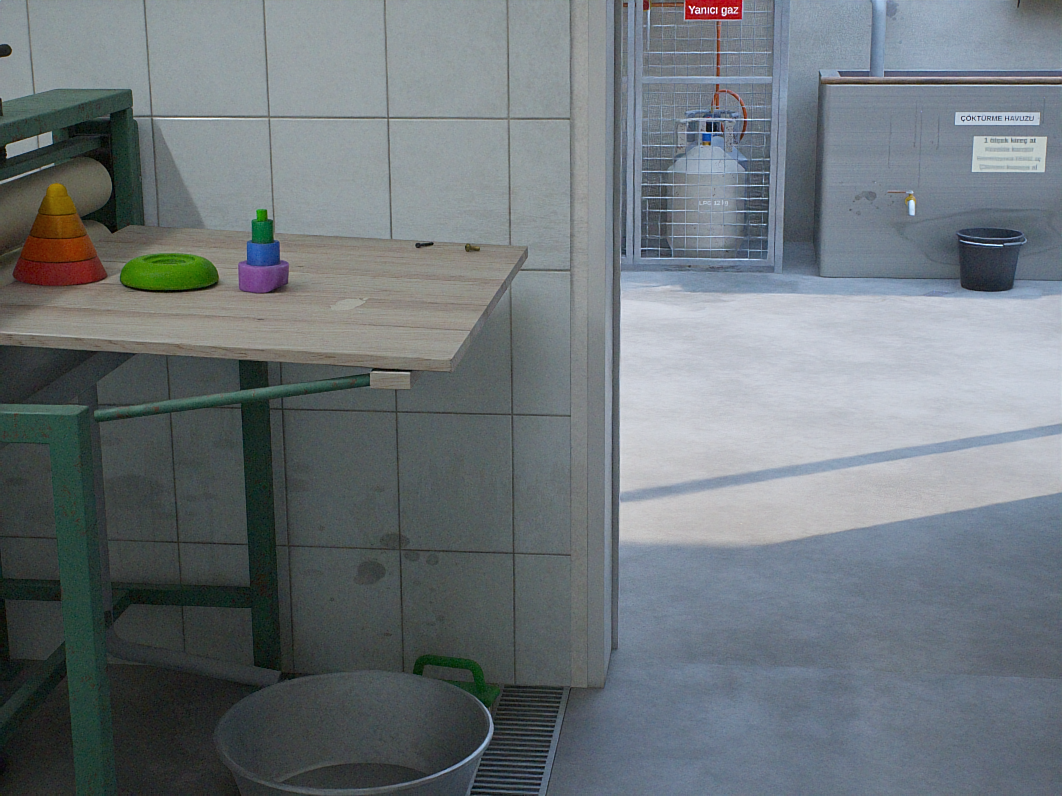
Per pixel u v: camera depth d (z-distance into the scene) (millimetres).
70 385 2528
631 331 5888
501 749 2913
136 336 2182
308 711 2836
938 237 6660
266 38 2914
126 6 2928
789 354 5558
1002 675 3189
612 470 3229
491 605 3123
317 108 2934
